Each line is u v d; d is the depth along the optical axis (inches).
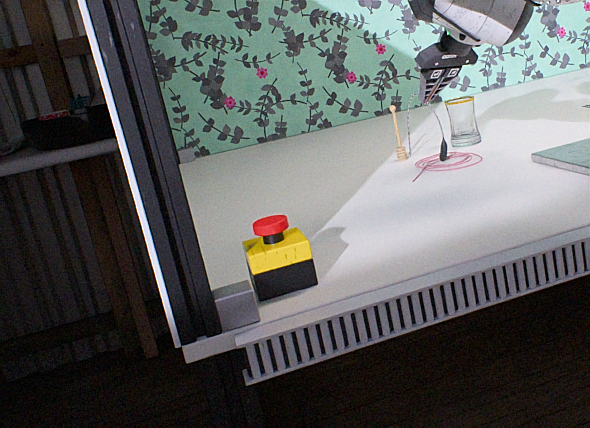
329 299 28.78
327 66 77.04
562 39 85.80
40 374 106.98
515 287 29.92
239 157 69.46
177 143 73.29
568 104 64.16
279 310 28.63
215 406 28.15
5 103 98.36
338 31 76.81
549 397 75.74
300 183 52.08
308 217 42.10
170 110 72.55
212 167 66.54
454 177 45.11
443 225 35.64
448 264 30.15
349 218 40.20
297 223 41.23
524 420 72.57
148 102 25.15
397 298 28.18
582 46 86.85
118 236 100.86
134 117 25.08
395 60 79.42
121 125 25.02
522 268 29.89
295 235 31.27
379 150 59.23
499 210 36.38
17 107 99.11
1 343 102.33
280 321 27.81
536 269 30.26
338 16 76.55
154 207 25.79
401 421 76.72
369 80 78.82
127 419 88.39
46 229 102.61
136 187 25.48
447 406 77.61
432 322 28.87
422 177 46.75
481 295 29.45
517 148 50.06
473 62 48.08
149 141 25.70
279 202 47.34
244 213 46.12
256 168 61.68
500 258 30.04
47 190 102.51
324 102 77.57
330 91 77.59
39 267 104.07
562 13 85.23
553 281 30.49
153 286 109.59
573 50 86.54
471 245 31.96
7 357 102.14
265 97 75.42
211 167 66.65
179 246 26.65
